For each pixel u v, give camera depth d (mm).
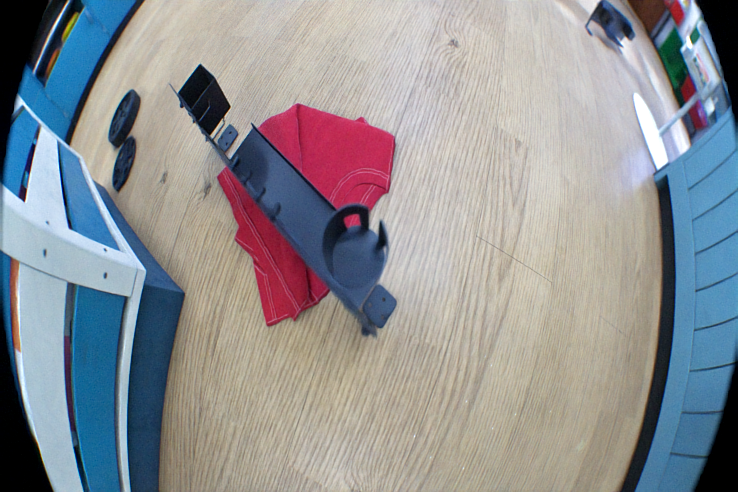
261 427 338
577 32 556
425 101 448
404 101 447
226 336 365
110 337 176
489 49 487
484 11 522
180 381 344
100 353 153
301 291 358
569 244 395
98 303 153
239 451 326
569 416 329
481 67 472
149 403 284
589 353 351
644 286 372
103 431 133
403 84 456
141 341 265
